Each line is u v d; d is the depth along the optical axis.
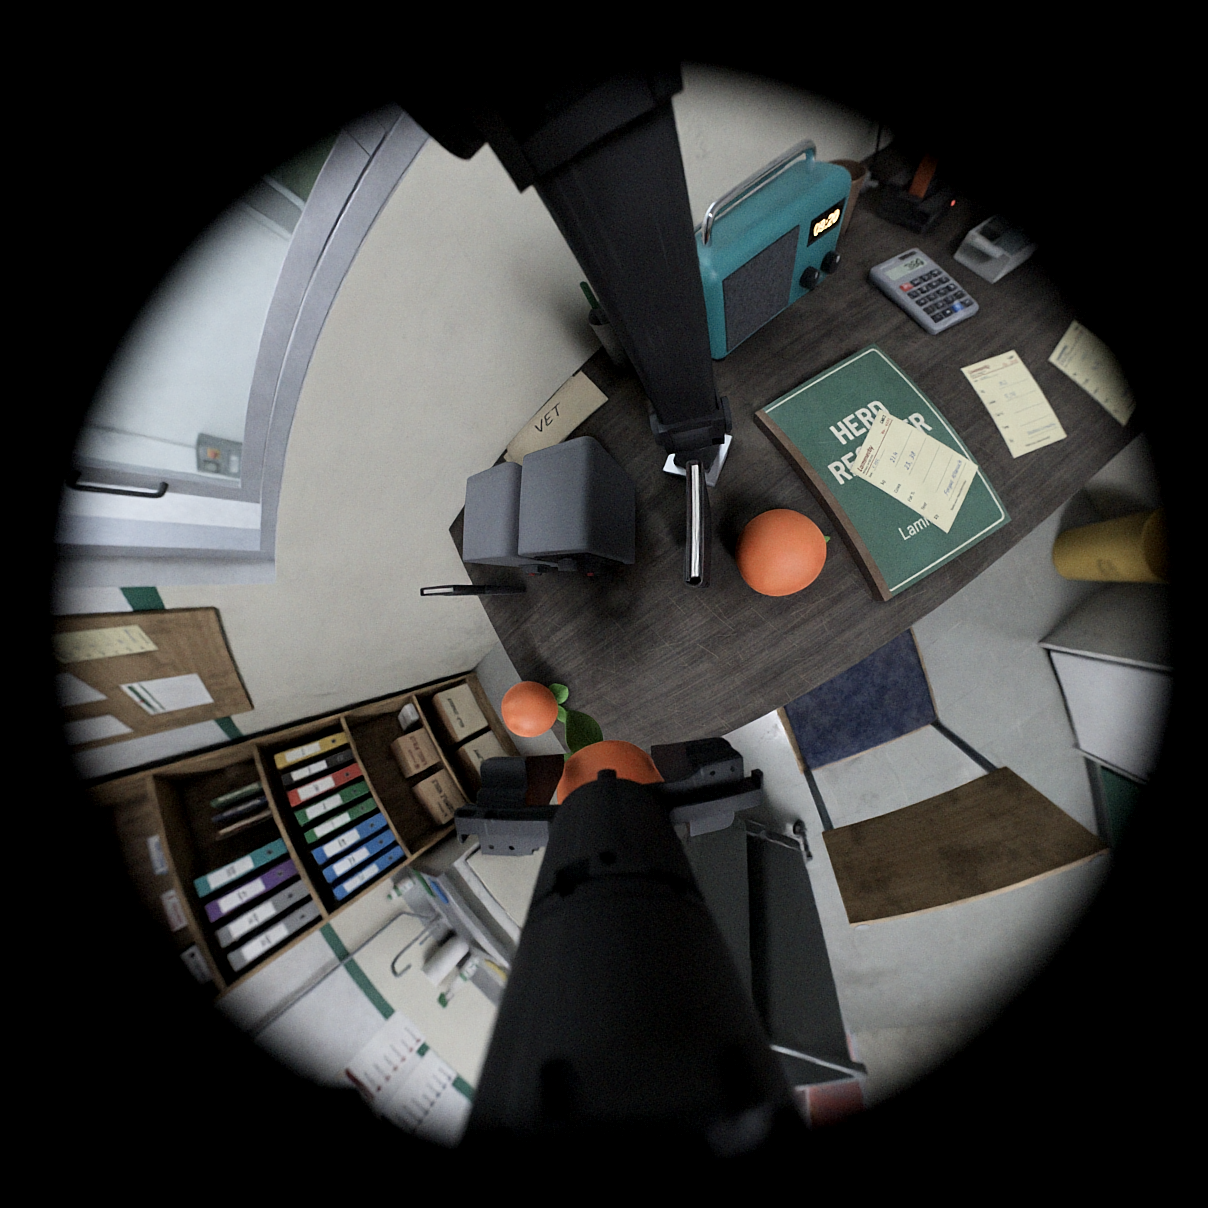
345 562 0.437
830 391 0.225
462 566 0.738
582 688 0.440
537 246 0.185
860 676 0.465
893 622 0.242
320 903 0.439
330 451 0.261
